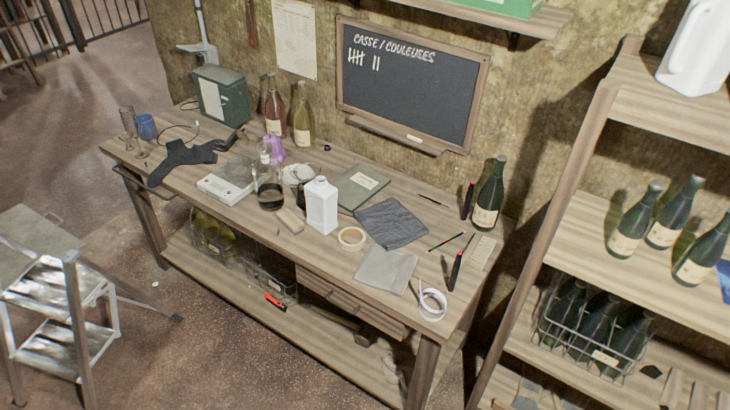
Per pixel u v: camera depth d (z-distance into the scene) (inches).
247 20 73.37
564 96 52.69
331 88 72.35
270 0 69.16
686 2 41.62
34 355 70.61
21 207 114.02
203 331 86.73
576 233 52.10
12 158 129.49
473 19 46.06
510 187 63.75
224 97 77.17
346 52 66.05
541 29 43.03
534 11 45.44
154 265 98.19
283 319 82.81
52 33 194.31
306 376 80.78
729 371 59.63
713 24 35.42
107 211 114.71
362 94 68.76
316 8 65.28
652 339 62.94
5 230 107.07
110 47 185.48
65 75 166.83
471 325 82.14
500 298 77.24
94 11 214.23
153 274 96.37
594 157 54.65
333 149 77.60
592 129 38.84
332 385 79.70
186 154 74.39
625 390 57.34
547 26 43.60
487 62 54.79
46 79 164.25
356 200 67.11
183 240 96.30
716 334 42.98
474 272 58.63
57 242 102.29
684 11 42.08
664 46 44.51
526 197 63.20
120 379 79.19
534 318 64.96
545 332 59.44
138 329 86.57
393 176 72.68
